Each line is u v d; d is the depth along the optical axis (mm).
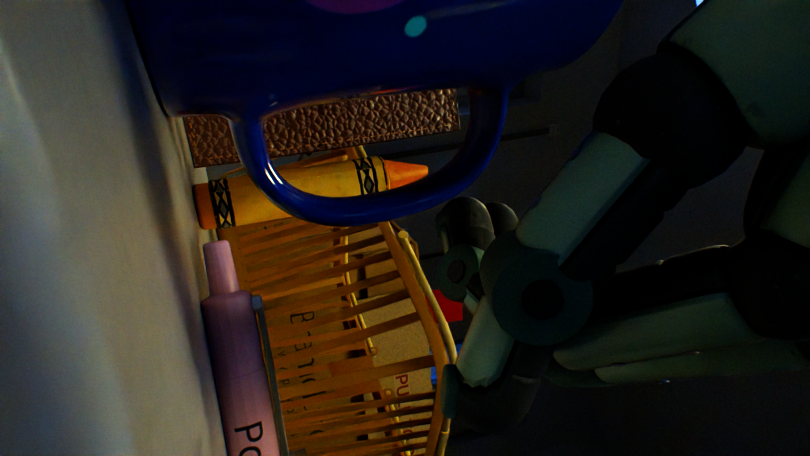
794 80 71
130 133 67
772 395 2005
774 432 2033
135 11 102
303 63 120
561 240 82
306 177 195
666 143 76
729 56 73
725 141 76
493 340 87
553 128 2335
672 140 76
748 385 2082
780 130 75
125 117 66
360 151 308
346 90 134
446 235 128
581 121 2402
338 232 274
